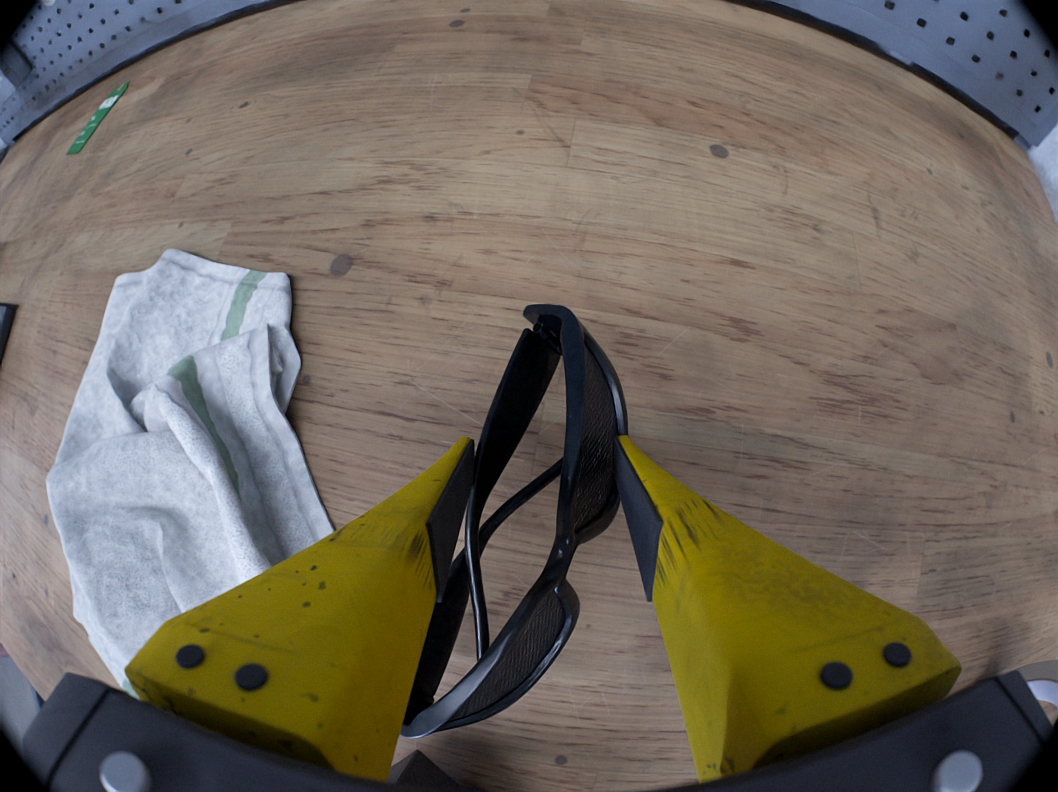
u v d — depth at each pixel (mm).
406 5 301
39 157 346
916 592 168
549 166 238
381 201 239
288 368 212
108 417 204
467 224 231
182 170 267
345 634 53
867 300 209
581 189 233
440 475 115
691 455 196
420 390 210
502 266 223
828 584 58
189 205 255
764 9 286
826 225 222
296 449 203
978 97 232
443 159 244
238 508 164
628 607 181
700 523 84
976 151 242
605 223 227
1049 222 222
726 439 196
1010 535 166
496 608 184
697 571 69
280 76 286
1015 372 191
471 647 180
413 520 89
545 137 244
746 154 236
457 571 145
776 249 219
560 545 130
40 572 191
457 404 207
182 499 193
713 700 51
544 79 259
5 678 870
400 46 281
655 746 162
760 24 278
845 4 230
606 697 171
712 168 234
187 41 345
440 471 118
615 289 217
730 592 61
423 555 86
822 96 252
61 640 177
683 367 206
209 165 264
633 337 210
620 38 270
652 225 225
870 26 238
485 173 239
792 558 67
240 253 238
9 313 248
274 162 256
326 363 216
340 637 52
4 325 243
